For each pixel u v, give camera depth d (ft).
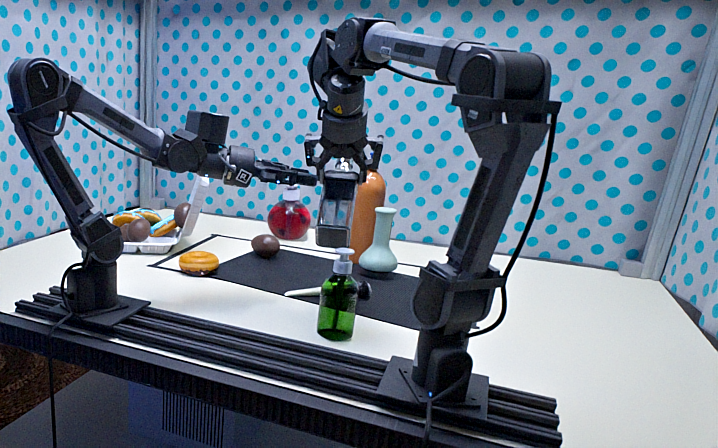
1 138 4.705
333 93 3.057
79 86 2.957
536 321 3.717
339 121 3.144
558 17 4.580
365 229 4.657
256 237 4.842
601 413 2.661
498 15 4.770
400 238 5.606
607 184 4.772
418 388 2.618
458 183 5.272
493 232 2.317
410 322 3.605
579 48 4.581
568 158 4.837
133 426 5.195
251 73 5.860
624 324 3.715
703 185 4.162
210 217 6.315
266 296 4.000
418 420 2.556
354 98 3.043
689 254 4.192
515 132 2.116
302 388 2.795
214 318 3.595
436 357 2.501
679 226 4.457
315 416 2.664
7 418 6.697
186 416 4.877
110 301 3.417
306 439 5.211
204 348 3.027
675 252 4.430
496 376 2.977
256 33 5.721
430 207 5.420
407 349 3.253
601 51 4.539
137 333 3.188
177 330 3.250
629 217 4.729
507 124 2.099
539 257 5.138
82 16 5.303
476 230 2.307
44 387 7.404
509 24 4.749
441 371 2.473
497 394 2.699
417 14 5.023
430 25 4.994
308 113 5.697
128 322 3.412
